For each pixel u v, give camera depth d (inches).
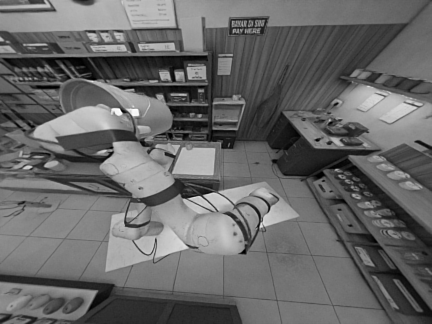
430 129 38.30
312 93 68.36
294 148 64.92
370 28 46.08
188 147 44.47
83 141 6.02
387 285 37.38
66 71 57.30
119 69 62.75
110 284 42.40
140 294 39.96
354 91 60.73
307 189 70.04
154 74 63.97
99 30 45.58
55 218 59.73
